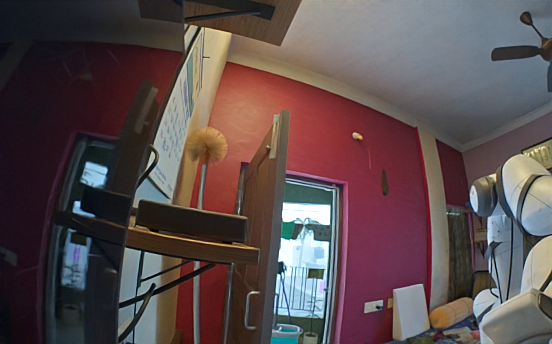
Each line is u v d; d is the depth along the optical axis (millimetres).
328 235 2391
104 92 81
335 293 1503
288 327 2148
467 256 2106
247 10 233
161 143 407
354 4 1187
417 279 1702
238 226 267
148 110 147
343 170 1772
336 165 1764
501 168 304
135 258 358
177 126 524
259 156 1098
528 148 1591
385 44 1459
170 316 847
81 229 77
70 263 66
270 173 806
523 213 207
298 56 1746
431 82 1718
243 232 267
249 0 231
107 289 104
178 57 185
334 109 1961
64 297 58
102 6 55
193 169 1193
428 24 1165
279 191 710
